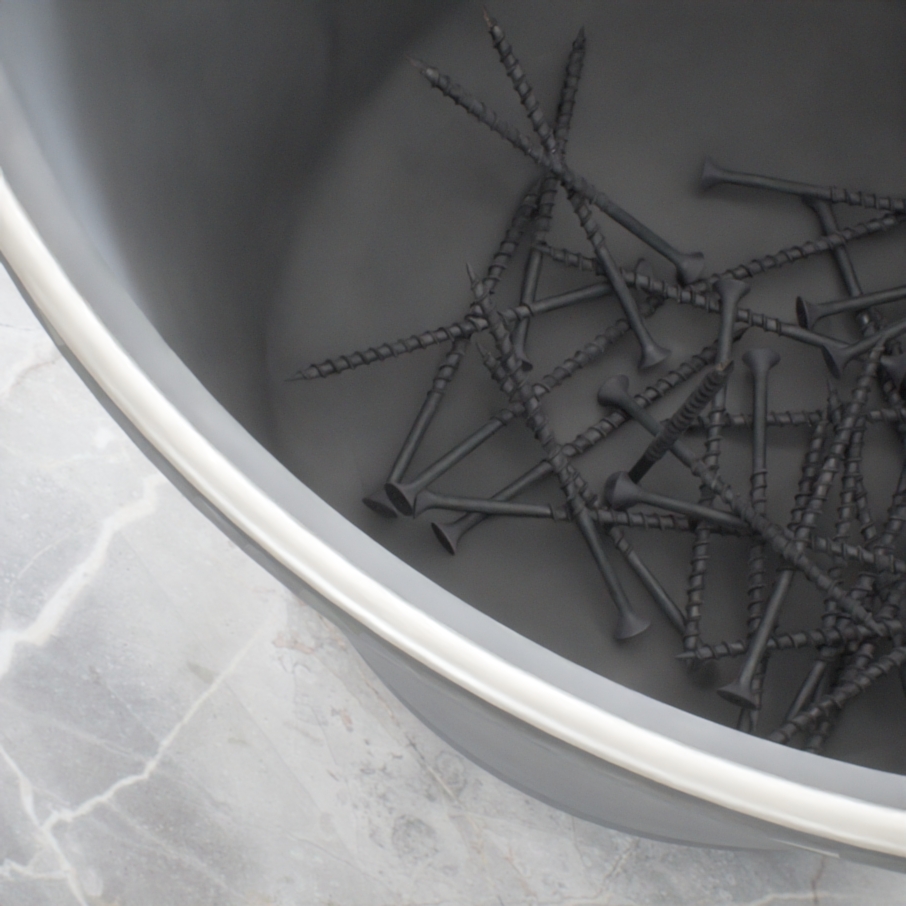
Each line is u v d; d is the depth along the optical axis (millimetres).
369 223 481
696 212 483
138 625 457
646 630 450
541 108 492
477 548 455
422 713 401
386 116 485
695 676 446
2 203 194
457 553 455
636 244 480
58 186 205
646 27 499
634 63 496
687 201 484
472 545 456
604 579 441
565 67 496
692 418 397
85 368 195
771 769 183
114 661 454
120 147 308
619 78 495
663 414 466
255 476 192
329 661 455
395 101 486
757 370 459
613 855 441
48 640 456
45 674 453
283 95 431
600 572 441
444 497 440
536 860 441
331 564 184
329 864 440
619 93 493
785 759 184
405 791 445
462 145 488
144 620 457
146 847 441
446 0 478
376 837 442
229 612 458
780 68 496
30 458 470
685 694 445
